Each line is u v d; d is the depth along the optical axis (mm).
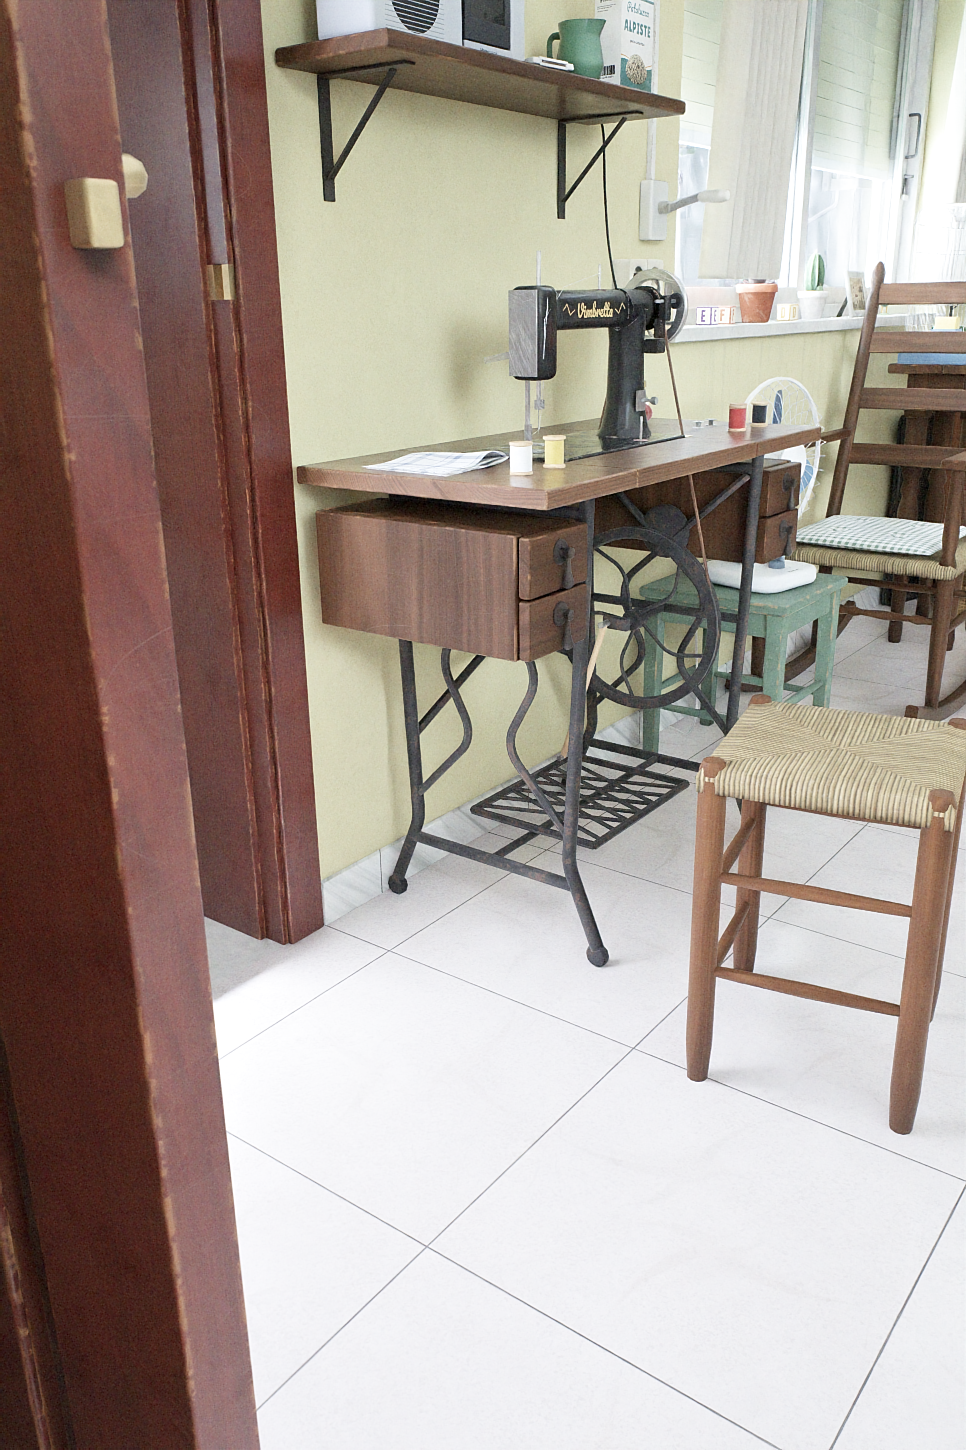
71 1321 583
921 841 1342
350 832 1995
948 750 1461
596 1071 1592
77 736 431
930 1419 1093
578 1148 1448
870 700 3026
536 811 2059
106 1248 536
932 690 2744
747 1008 1727
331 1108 1527
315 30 1612
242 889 1920
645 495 2205
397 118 1767
